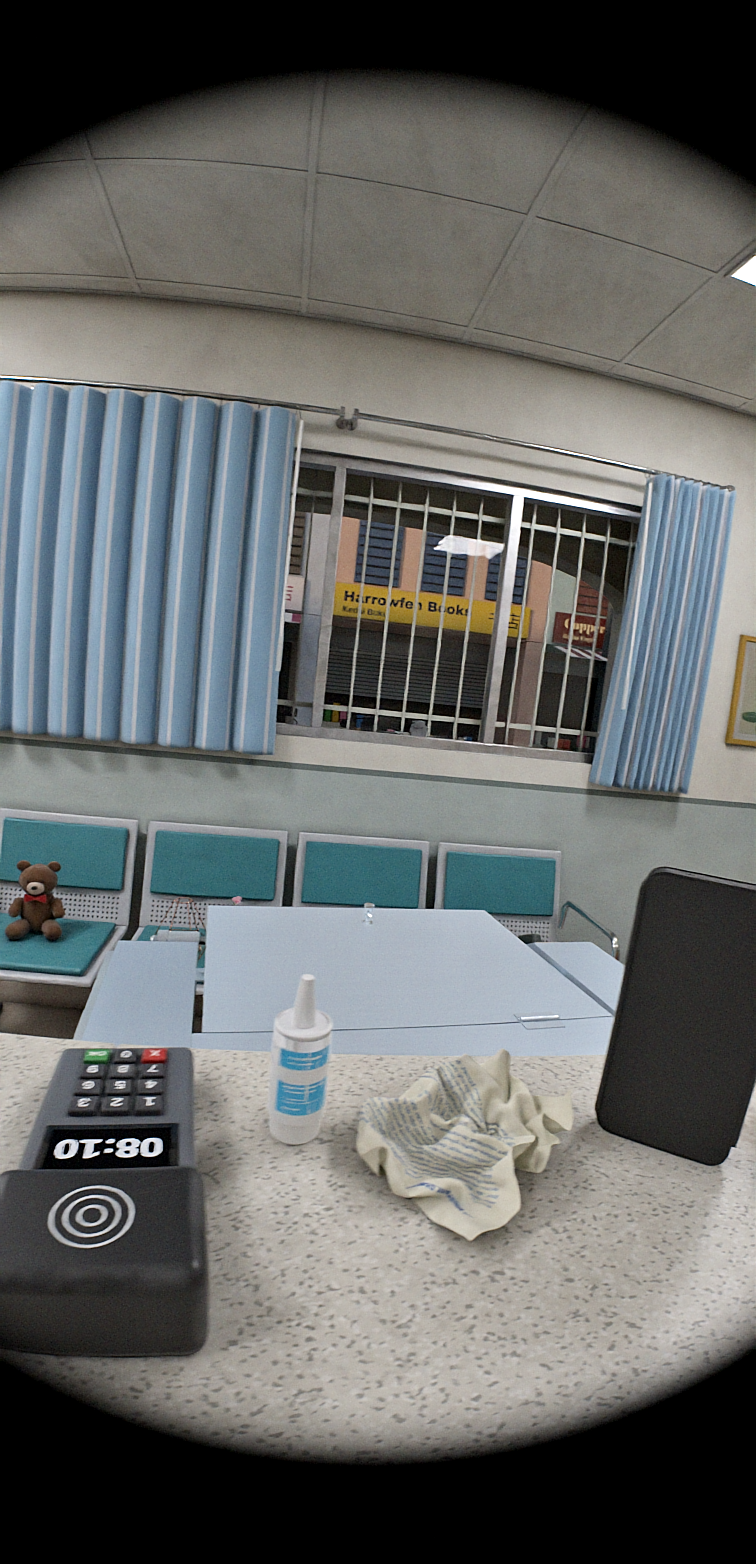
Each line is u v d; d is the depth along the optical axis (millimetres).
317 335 2095
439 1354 206
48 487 1957
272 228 1620
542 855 2413
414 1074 399
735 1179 311
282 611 2056
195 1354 195
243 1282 232
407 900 2298
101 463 1992
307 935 1055
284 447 2020
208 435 1991
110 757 2200
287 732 2299
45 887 1909
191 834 2203
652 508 2192
